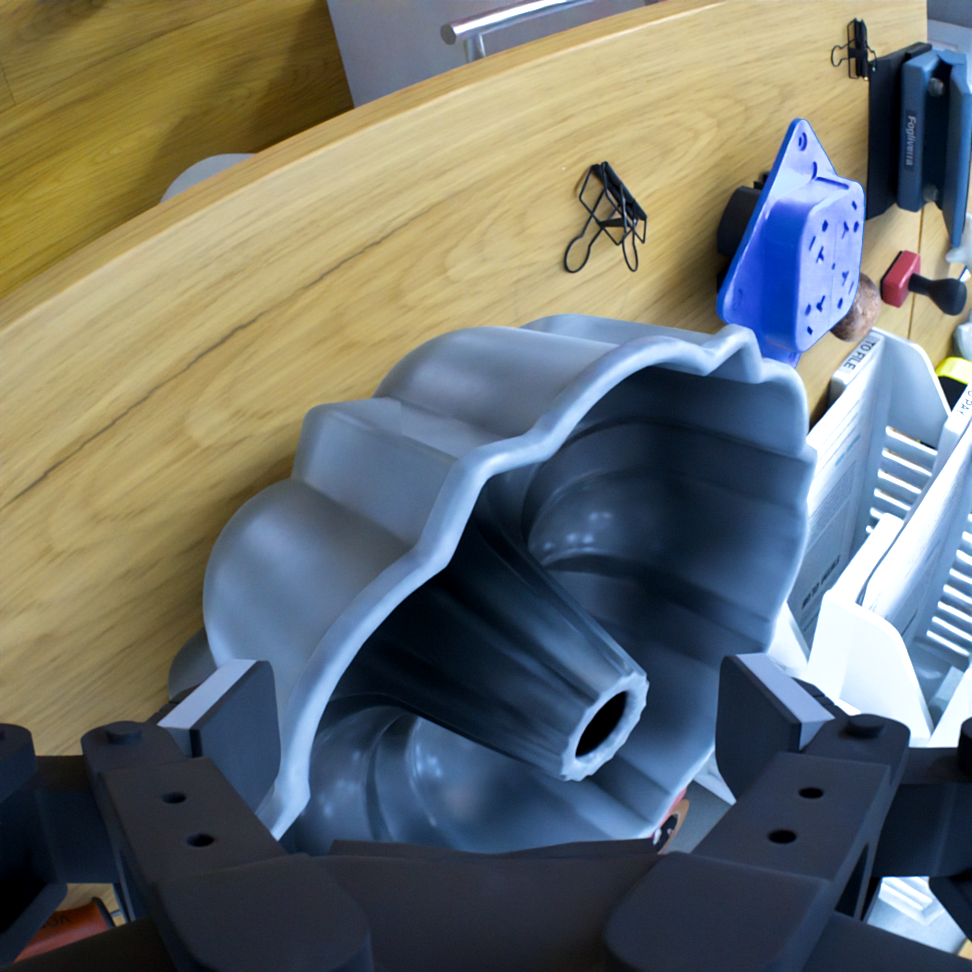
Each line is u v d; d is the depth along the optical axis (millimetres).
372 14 859
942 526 556
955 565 631
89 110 763
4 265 771
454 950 54
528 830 348
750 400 278
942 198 502
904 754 83
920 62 422
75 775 89
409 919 58
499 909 60
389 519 179
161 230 188
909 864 83
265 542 191
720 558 350
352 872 66
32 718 211
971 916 73
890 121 451
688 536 358
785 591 334
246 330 218
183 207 197
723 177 350
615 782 358
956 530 610
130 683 235
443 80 243
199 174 841
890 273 548
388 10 835
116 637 225
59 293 175
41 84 707
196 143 877
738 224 355
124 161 823
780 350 397
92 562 210
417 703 272
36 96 709
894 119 455
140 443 208
